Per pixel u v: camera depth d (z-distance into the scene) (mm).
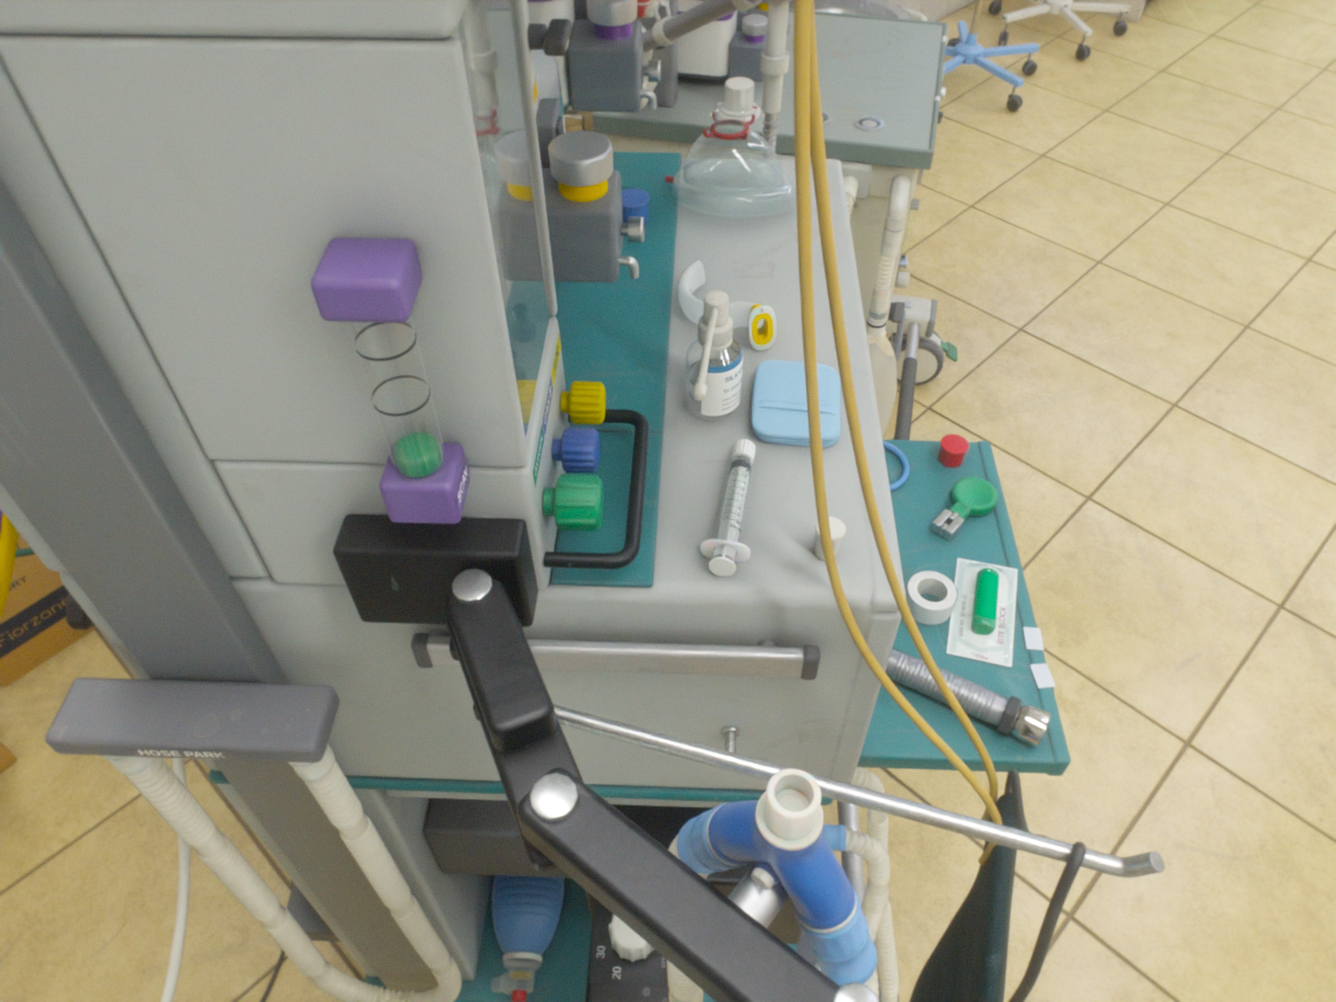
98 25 353
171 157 391
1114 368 2424
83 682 654
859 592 607
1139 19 3800
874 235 1549
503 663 499
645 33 1334
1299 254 2749
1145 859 460
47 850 1619
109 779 1703
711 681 679
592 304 796
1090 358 2450
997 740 866
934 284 2662
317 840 858
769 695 690
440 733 752
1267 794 1675
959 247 2780
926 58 1616
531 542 567
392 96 369
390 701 718
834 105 1507
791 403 698
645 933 417
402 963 1119
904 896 1562
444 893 1078
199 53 359
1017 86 3250
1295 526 2077
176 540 546
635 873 421
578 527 574
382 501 545
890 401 1746
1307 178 3022
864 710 701
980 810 1658
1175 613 1928
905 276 1653
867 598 606
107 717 637
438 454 486
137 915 1548
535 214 553
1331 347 2475
